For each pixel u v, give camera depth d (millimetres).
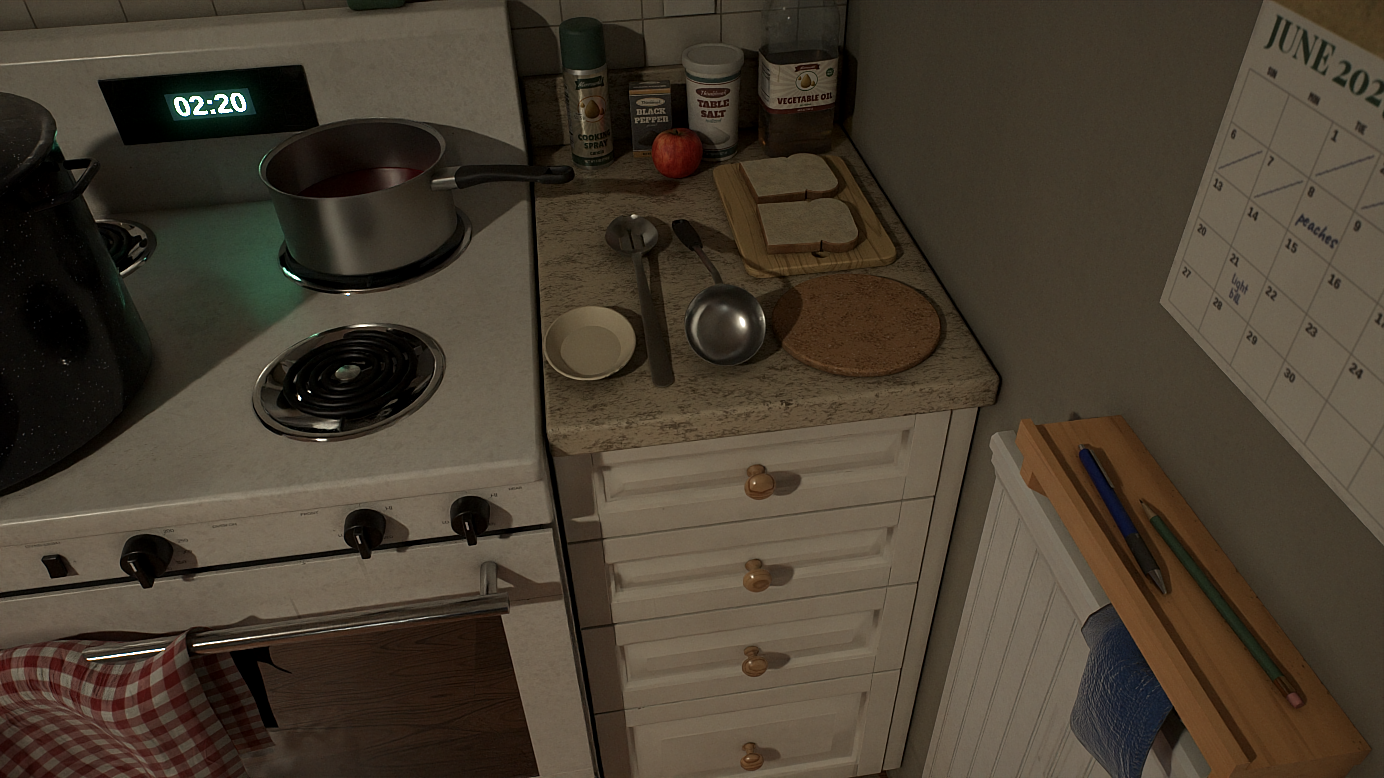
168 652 913
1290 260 557
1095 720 676
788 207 1193
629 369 992
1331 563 558
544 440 971
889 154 1245
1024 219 891
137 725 907
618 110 1373
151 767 949
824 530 1120
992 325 988
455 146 1293
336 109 1240
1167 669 586
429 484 898
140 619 969
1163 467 715
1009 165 909
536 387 984
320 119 1244
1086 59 756
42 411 863
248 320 1084
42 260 834
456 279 1140
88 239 901
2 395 830
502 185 1318
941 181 1081
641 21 1312
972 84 970
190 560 934
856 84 1350
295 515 918
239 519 911
